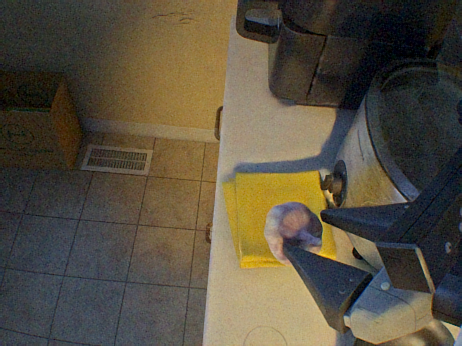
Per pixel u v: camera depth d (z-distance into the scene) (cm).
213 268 59.0
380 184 50.2
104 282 148.1
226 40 142.7
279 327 55.0
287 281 58.7
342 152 62.9
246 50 86.3
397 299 25.3
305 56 67.2
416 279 20.1
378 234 33.1
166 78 158.7
